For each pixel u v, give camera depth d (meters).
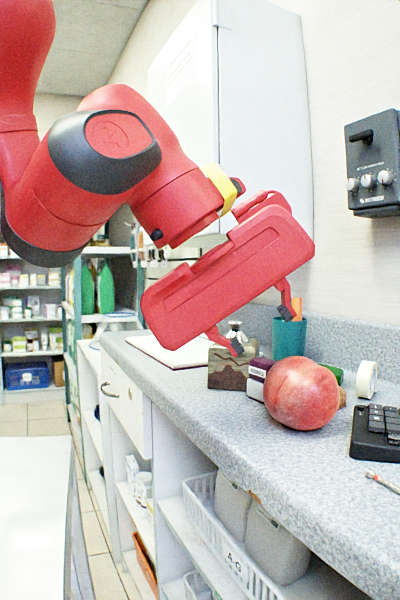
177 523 0.619
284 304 0.401
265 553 0.478
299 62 0.713
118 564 1.154
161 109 0.883
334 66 0.645
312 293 0.754
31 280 2.813
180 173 0.353
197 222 0.366
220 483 0.625
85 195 0.284
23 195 0.311
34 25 0.311
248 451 0.361
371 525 0.224
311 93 0.717
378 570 0.184
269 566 0.466
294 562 0.446
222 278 0.387
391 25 0.501
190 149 0.724
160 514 0.699
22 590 0.231
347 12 0.587
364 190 0.539
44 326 3.089
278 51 0.689
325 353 0.689
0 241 2.893
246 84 0.659
